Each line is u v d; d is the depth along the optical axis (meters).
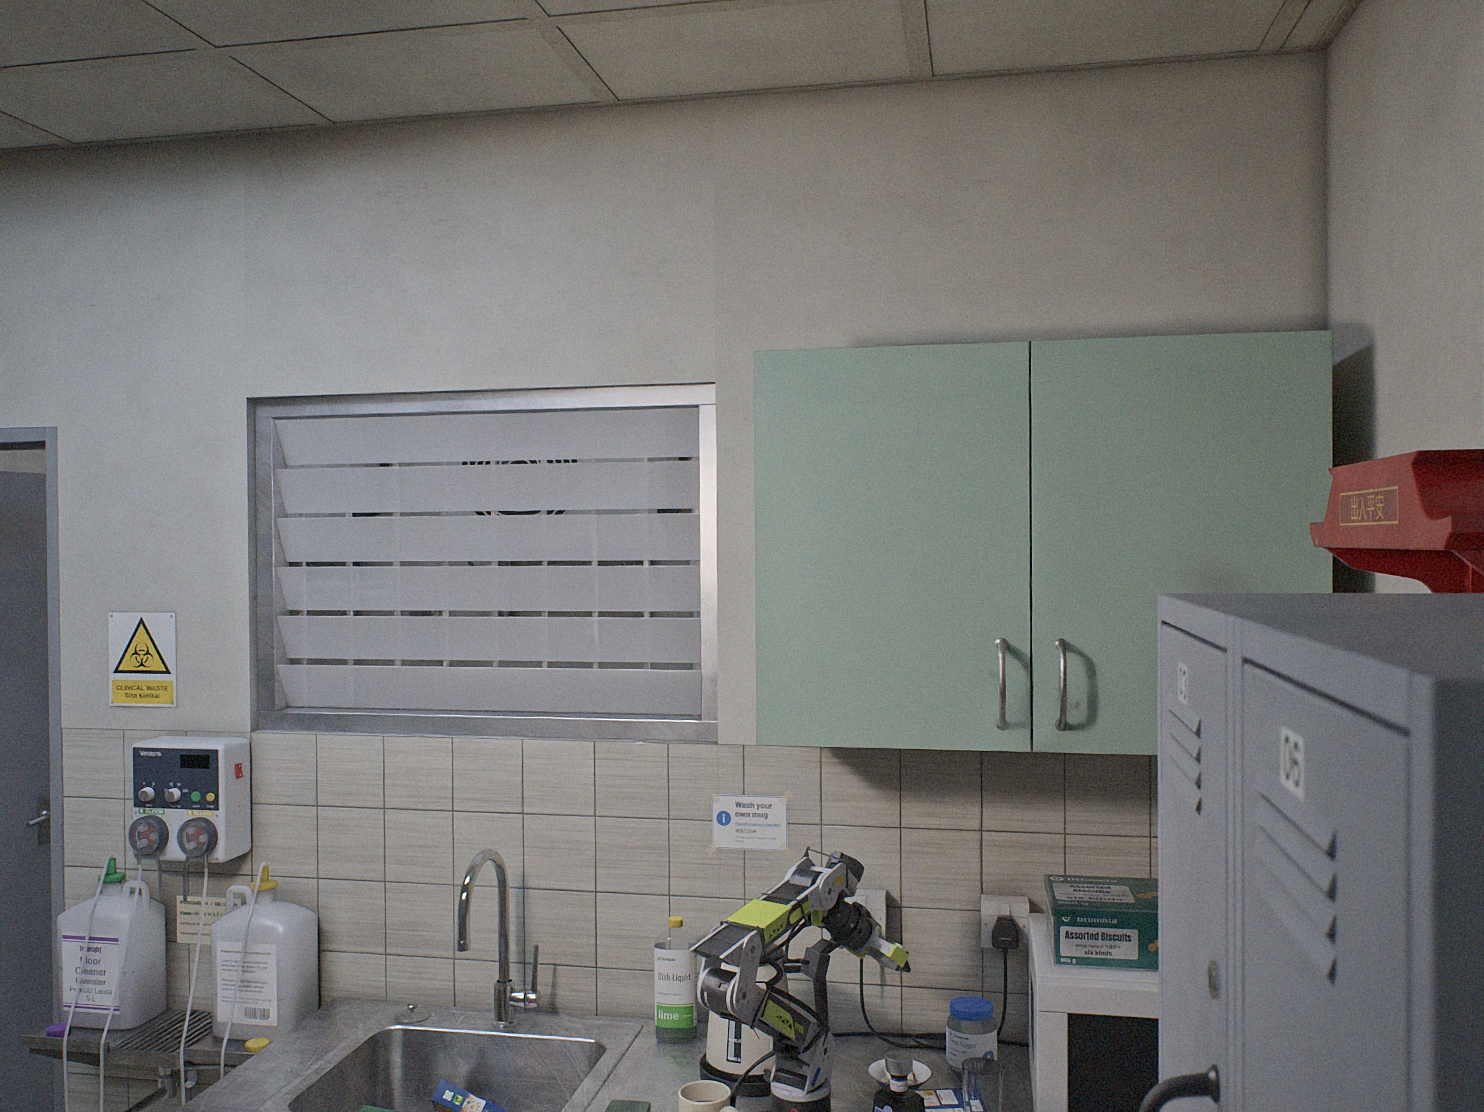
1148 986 1.847
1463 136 1.567
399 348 2.530
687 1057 2.252
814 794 2.378
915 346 2.021
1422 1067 0.382
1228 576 1.933
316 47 2.138
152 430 2.641
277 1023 2.452
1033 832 2.302
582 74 2.270
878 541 2.037
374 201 2.537
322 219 2.560
